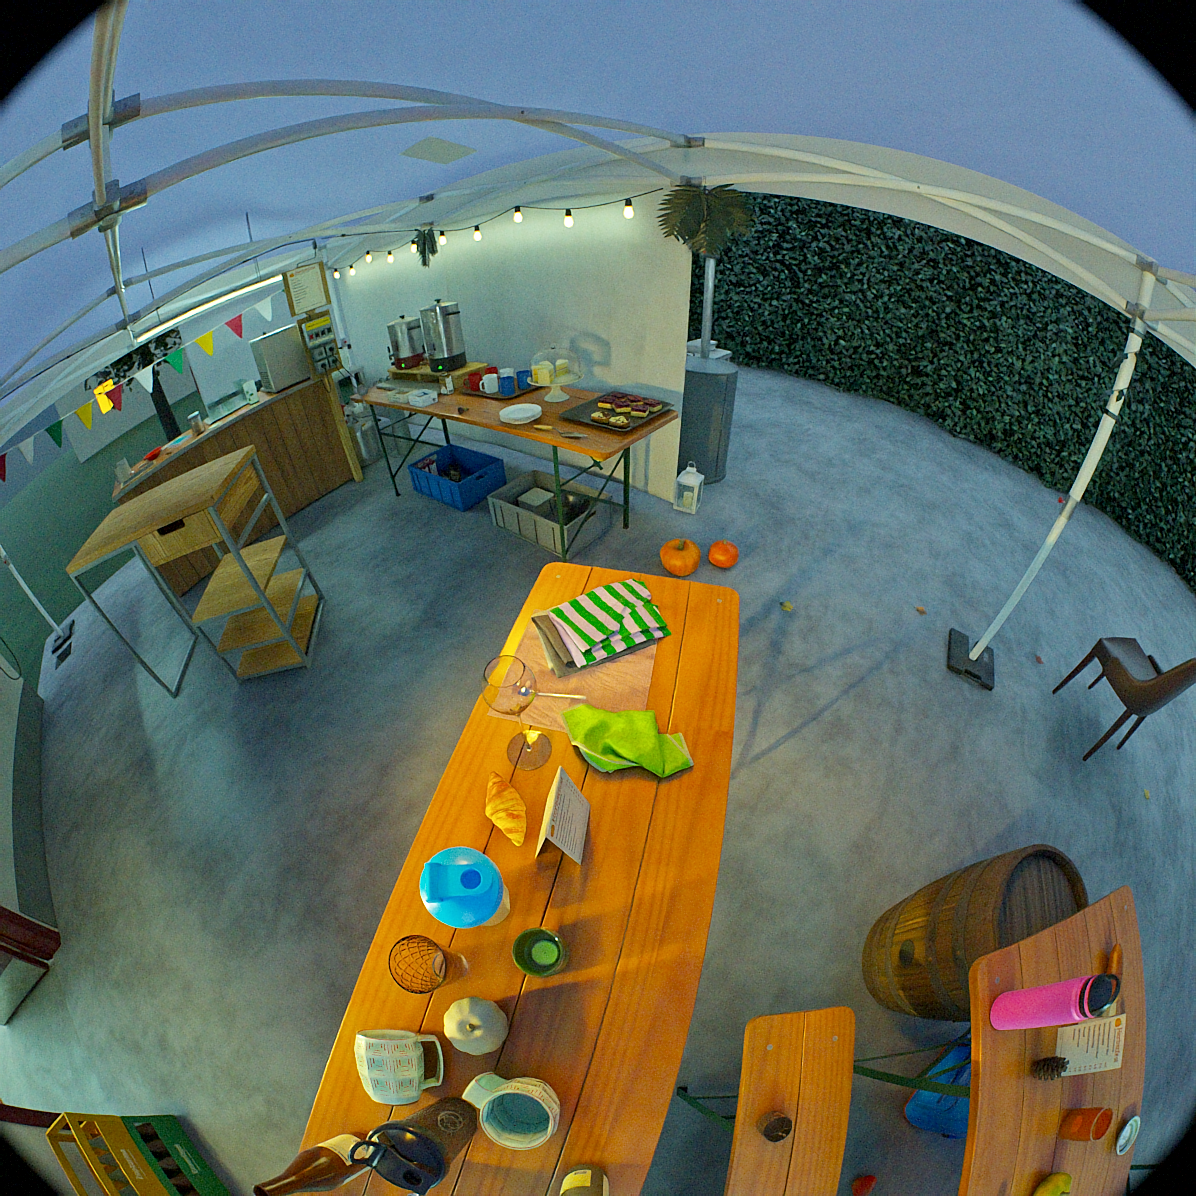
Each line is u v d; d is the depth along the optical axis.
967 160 0.554
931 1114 0.443
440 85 0.751
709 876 0.605
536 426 1.764
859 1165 0.443
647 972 0.506
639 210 1.497
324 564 2.456
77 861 0.964
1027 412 3.214
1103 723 1.355
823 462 3.209
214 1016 0.747
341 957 1.028
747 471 3.050
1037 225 0.565
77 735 1.472
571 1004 0.475
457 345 2.241
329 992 0.933
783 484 2.924
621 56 0.618
